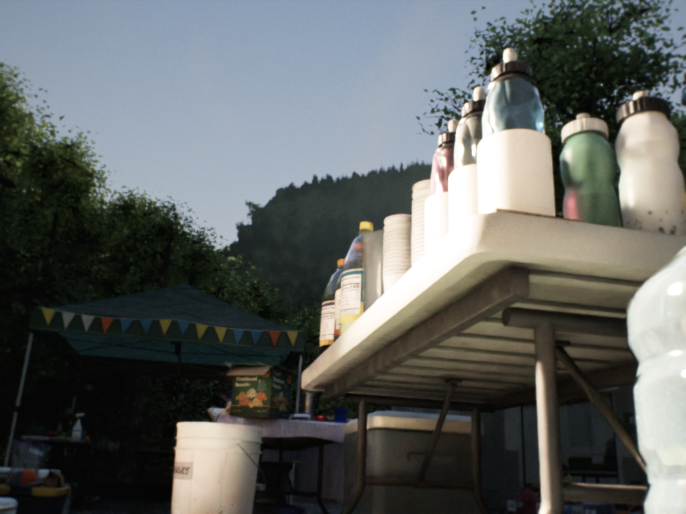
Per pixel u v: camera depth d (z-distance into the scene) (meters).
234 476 1.880
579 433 10.857
